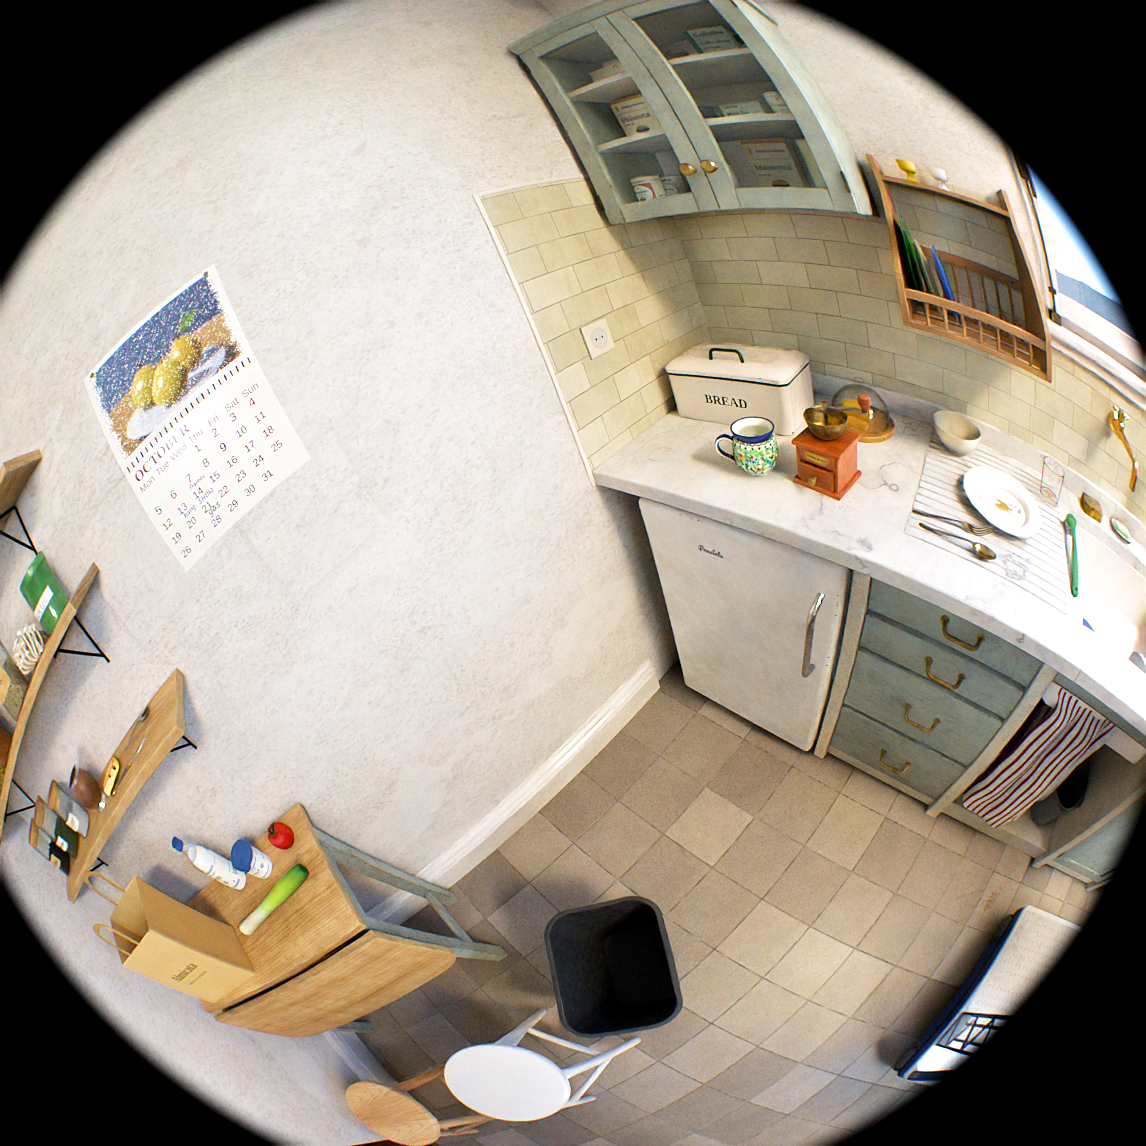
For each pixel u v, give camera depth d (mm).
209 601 648
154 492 514
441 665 1036
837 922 805
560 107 584
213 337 491
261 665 751
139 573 532
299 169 416
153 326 393
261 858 707
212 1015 360
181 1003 294
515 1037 647
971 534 577
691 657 1394
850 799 1082
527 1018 796
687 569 1113
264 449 636
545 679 1276
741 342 1176
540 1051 753
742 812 1214
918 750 830
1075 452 395
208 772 703
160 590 571
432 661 1016
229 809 751
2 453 184
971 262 390
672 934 997
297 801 876
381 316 682
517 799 1362
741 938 907
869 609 783
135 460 468
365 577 850
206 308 456
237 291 485
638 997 855
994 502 577
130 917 350
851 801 1075
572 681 1354
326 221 522
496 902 1233
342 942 583
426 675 1017
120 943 246
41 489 311
